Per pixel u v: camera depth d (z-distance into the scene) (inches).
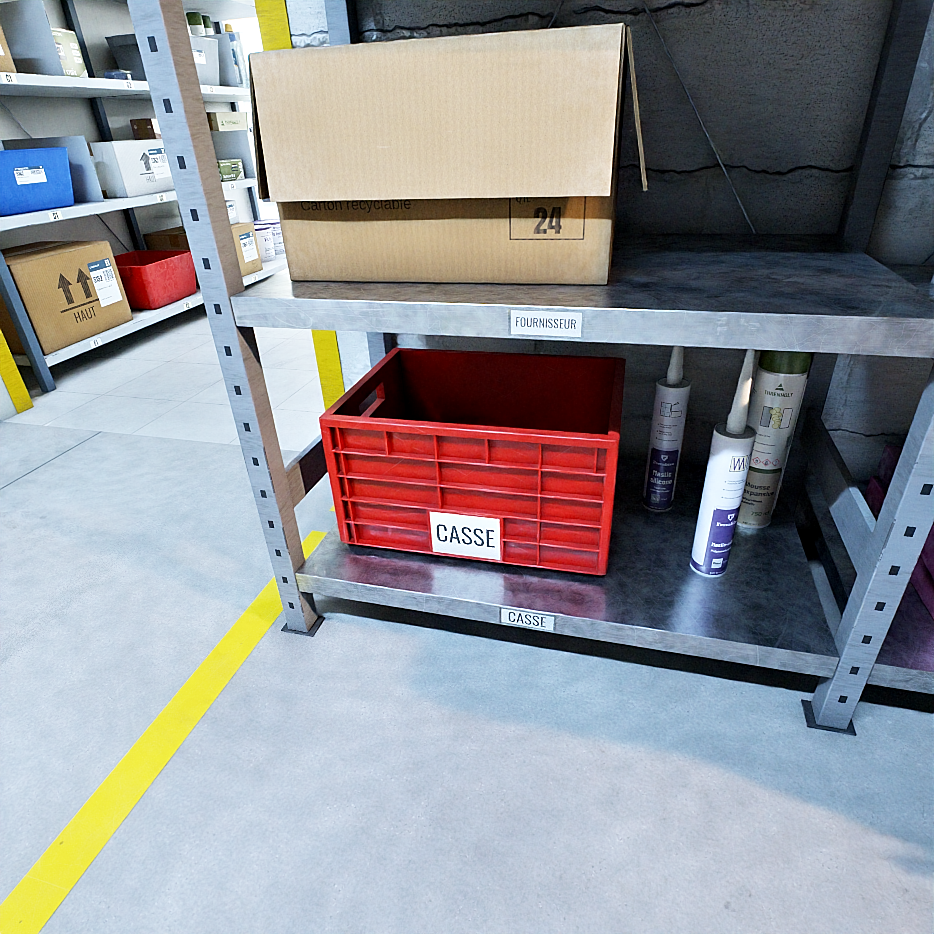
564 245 25.17
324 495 50.61
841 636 27.72
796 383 31.77
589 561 32.87
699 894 23.59
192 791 28.14
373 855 25.35
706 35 31.59
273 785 28.25
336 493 34.26
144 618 38.45
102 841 26.24
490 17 33.66
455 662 34.33
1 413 66.73
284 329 93.81
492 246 25.86
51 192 73.75
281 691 33.01
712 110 33.11
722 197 35.02
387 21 35.05
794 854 24.72
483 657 34.57
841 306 21.64
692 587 32.09
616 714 30.91
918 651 27.71
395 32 35.22
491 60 22.34
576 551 32.75
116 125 97.67
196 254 25.90
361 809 27.10
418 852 25.39
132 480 54.11
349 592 34.00
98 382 76.49
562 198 24.30
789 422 32.96
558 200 24.37
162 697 32.96
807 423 37.83
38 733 31.22
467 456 31.45
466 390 41.54
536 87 22.36
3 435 63.62
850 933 22.24
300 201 26.78
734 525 31.29
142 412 67.51
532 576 33.38
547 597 31.86
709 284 25.15
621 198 36.43
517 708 31.47
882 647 28.00
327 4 34.05
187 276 97.50
